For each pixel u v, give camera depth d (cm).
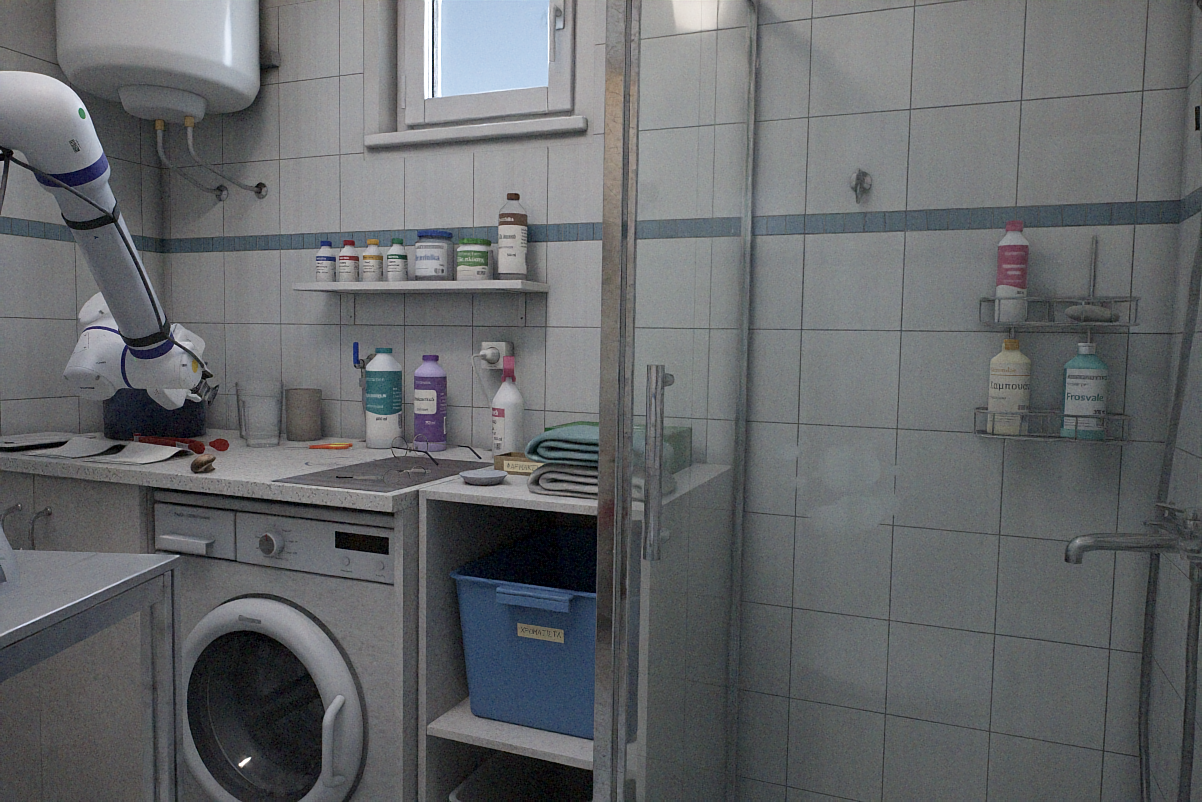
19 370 208.3
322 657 153.7
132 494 170.4
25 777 187.7
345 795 156.4
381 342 218.9
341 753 152.6
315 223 224.5
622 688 112.5
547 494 146.8
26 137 134.2
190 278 241.8
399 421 206.7
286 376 231.0
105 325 178.3
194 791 172.8
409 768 152.3
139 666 172.5
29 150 136.3
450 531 157.8
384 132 218.0
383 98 217.1
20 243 207.3
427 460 185.2
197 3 192.8
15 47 204.2
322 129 221.9
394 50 220.4
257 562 162.6
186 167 239.9
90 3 186.6
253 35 208.7
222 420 240.4
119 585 111.0
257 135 229.9
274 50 226.2
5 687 188.5
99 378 172.2
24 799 188.2
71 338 220.3
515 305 204.0
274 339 231.8
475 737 149.3
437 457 191.3
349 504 147.6
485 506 169.6
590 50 193.4
